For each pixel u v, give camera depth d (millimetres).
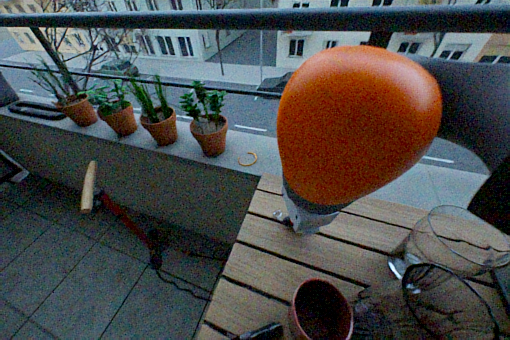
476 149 170
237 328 324
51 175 1513
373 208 458
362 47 134
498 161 147
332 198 192
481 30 341
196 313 939
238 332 320
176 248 1166
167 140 698
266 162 621
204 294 991
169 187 900
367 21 380
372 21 378
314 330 311
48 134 976
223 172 637
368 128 118
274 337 313
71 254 1179
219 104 531
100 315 957
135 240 1216
